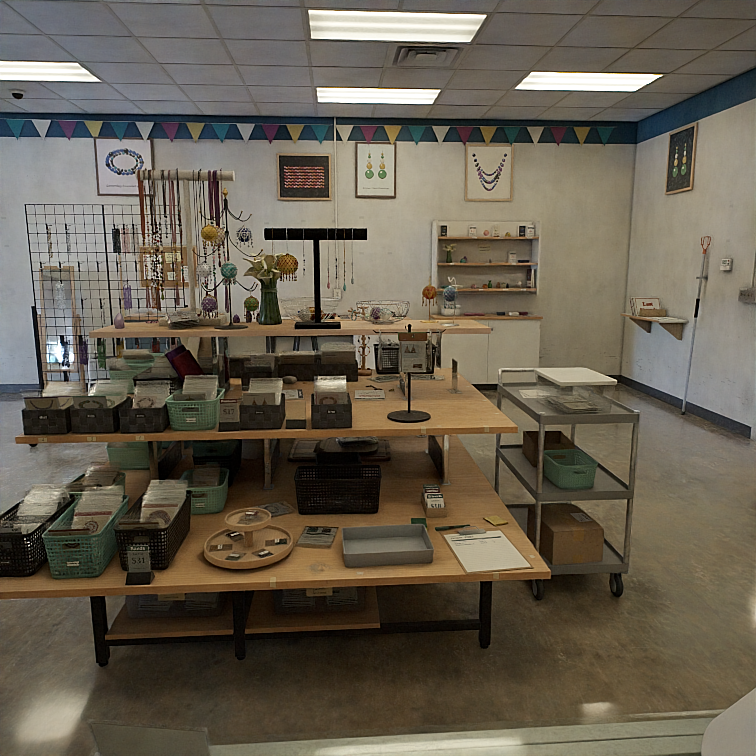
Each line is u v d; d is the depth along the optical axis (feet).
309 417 8.258
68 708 6.971
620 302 24.811
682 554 10.590
